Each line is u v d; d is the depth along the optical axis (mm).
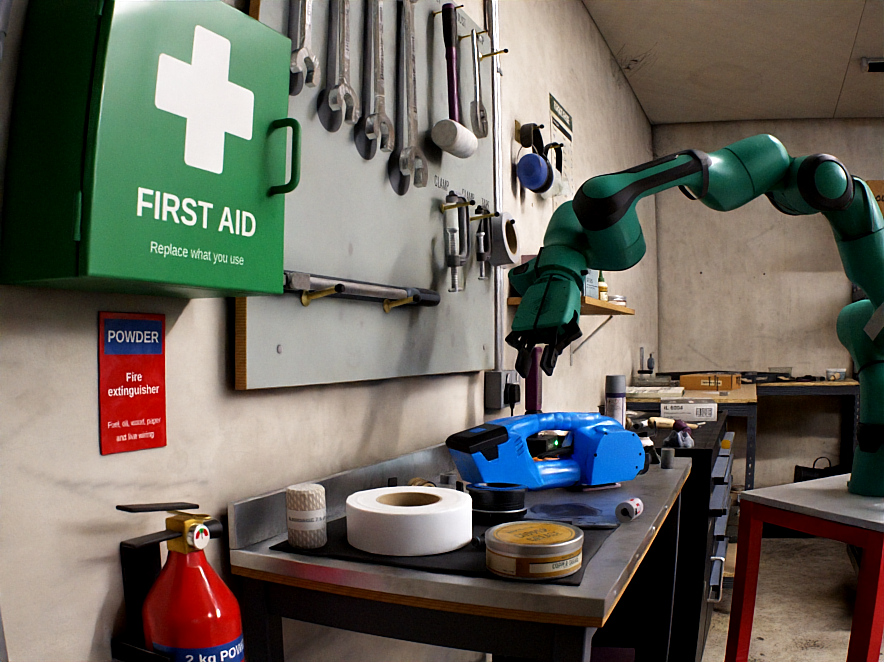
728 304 4509
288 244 1000
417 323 1363
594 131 3000
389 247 1266
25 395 650
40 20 616
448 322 1492
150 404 804
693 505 1691
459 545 906
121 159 599
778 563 3406
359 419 1239
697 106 4270
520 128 1991
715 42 3259
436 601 790
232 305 946
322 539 912
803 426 4294
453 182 1523
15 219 613
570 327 1210
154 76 629
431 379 1501
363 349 1184
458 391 1628
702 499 1682
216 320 917
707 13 2943
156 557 798
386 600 814
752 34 3113
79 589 693
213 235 713
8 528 619
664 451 1487
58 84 596
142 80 616
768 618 2675
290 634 1038
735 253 4493
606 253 1284
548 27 2398
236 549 898
